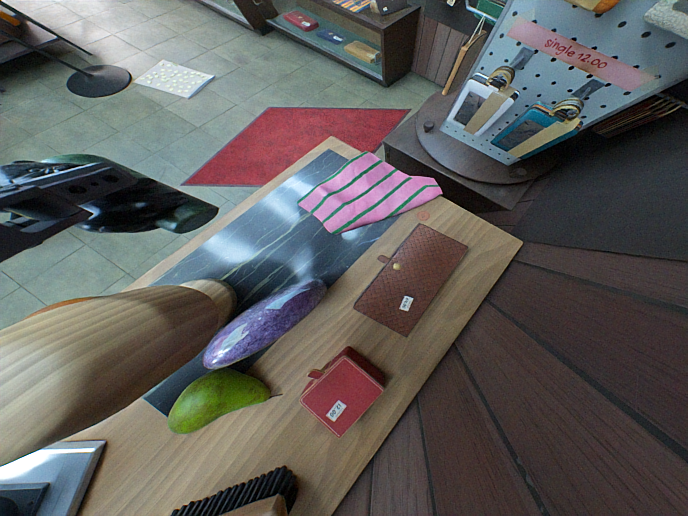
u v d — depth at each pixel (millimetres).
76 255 1006
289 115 1358
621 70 203
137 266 1014
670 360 127
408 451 214
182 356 178
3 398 117
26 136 1175
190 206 148
